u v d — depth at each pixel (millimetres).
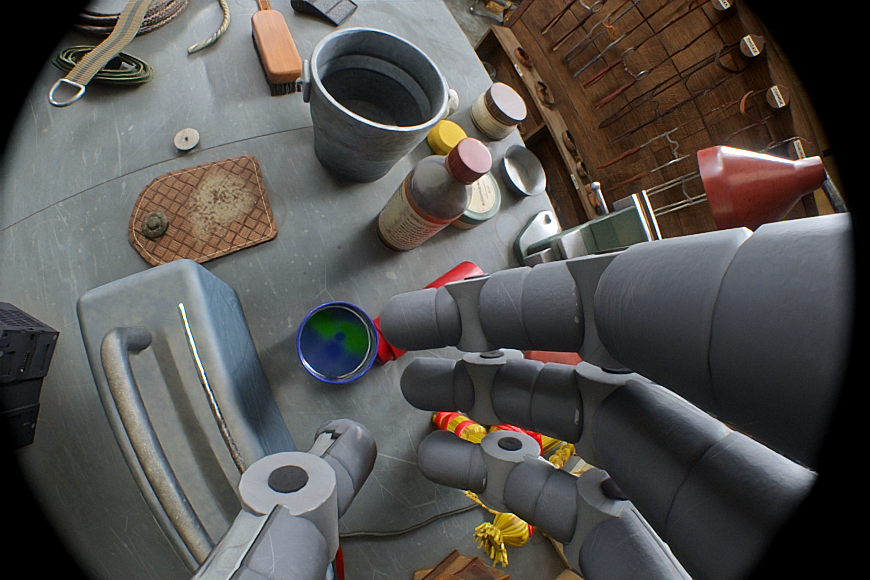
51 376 189
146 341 134
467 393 67
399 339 64
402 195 273
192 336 144
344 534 297
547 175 1717
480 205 402
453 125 418
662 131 1042
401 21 454
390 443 344
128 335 115
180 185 275
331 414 321
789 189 166
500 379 61
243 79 321
